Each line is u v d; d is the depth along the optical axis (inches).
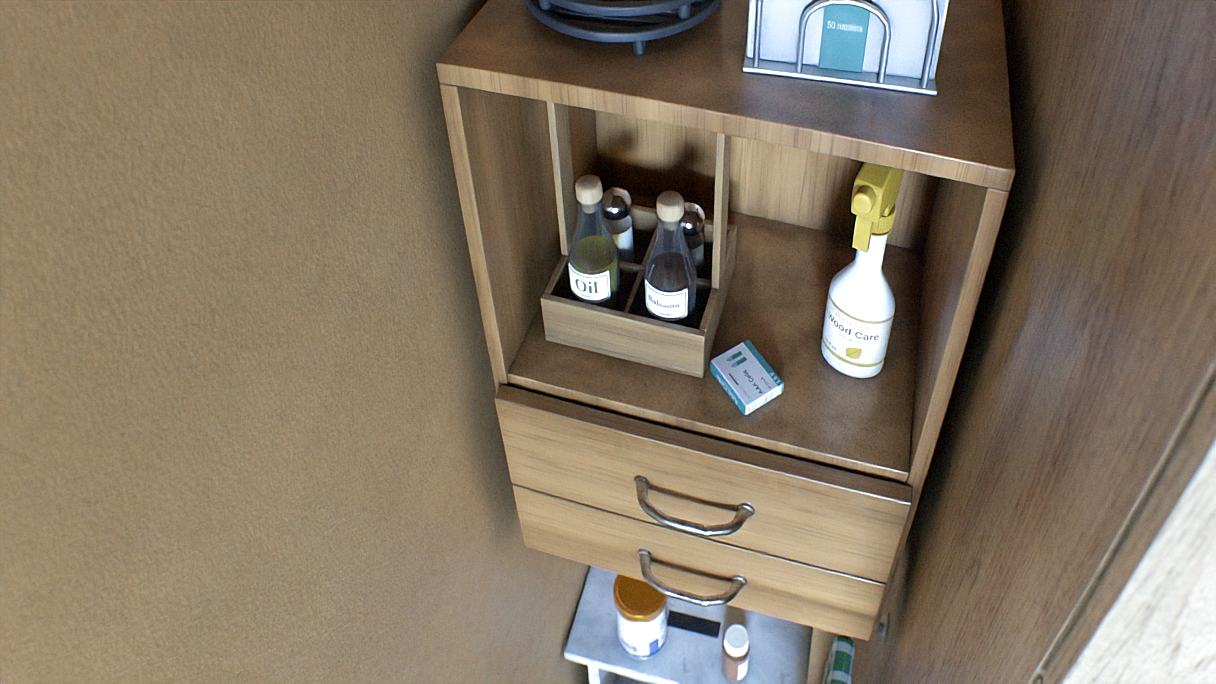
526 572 42.60
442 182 27.64
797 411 31.61
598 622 52.82
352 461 24.47
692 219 33.22
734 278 36.33
